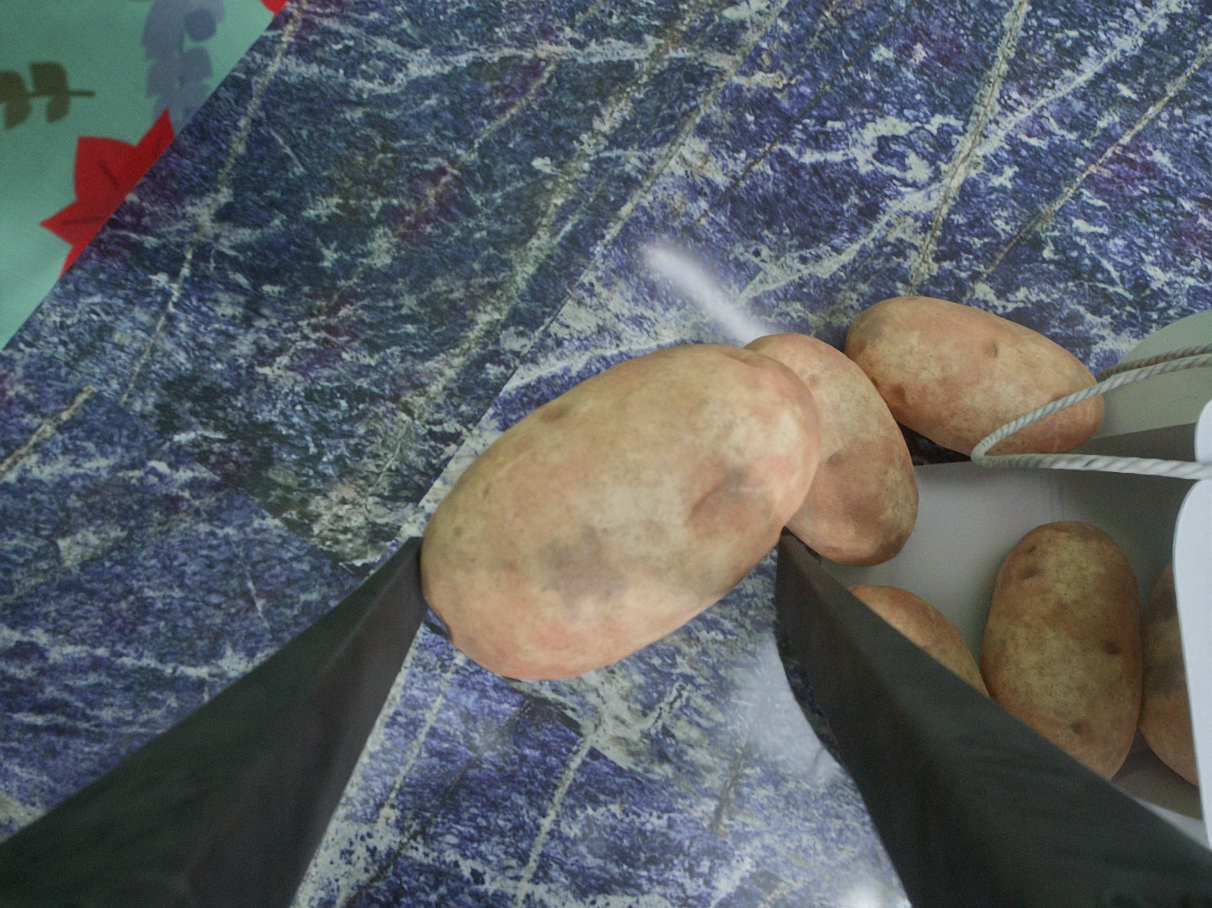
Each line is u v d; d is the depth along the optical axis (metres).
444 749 0.313
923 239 0.343
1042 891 0.075
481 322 0.333
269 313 0.330
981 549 0.327
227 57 0.336
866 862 0.314
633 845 0.312
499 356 0.331
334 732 0.118
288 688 0.111
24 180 0.287
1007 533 0.328
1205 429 0.177
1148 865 0.078
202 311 0.329
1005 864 0.080
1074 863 0.078
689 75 0.348
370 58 0.344
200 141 0.338
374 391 0.328
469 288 0.334
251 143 0.338
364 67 0.344
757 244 0.341
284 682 0.112
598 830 0.312
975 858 0.084
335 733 0.118
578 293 0.336
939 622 0.275
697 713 0.318
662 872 0.311
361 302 0.332
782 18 0.353
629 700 0.318
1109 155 0.351
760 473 0.160
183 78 0.322
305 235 0.334
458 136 0.342
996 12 0.357
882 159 0.347
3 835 0.304
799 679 0.321
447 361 0.331
